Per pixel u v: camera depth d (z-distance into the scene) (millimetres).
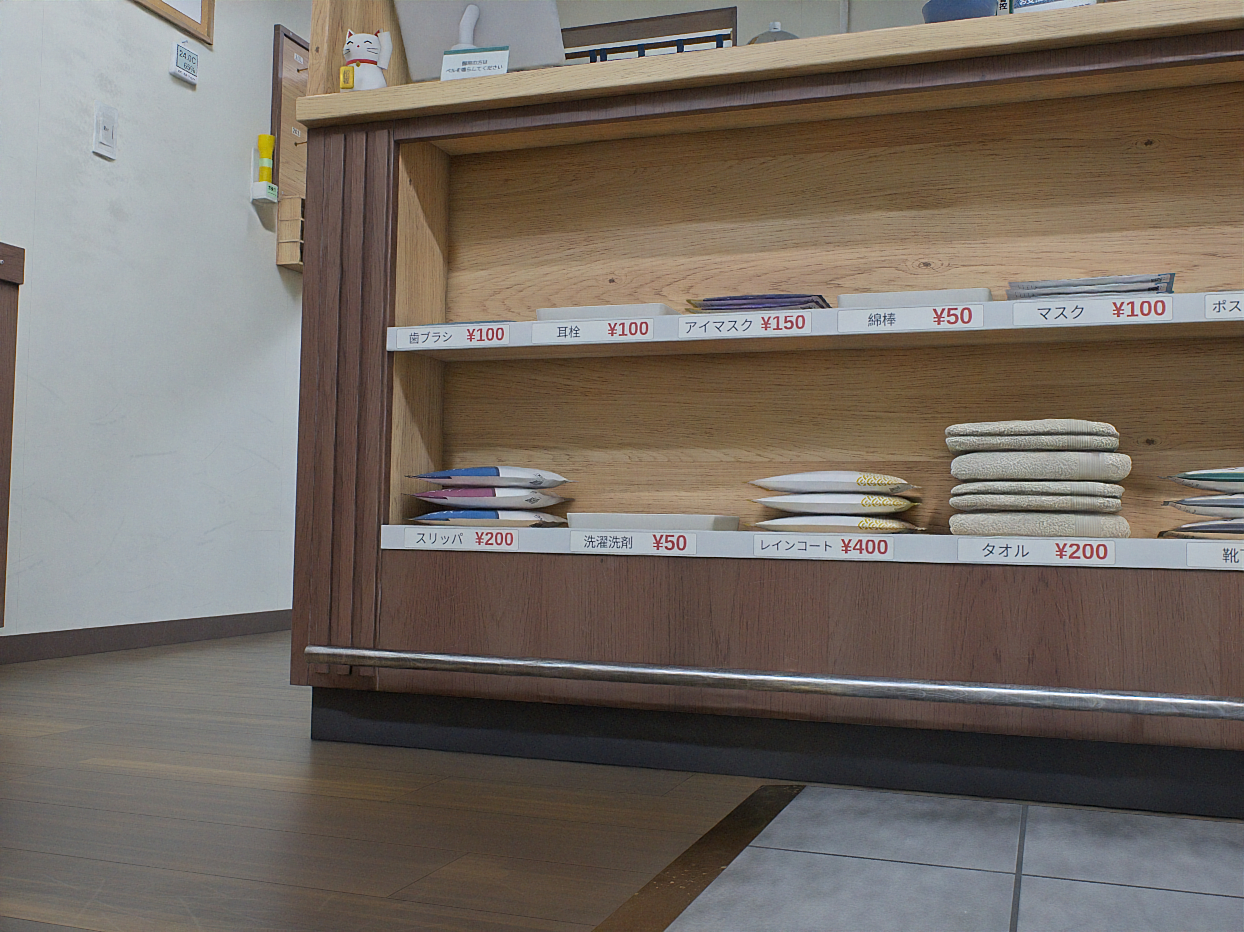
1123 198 1527
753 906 976
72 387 2716
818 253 1651
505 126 1628
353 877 1051
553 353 1720
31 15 2607
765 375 1666
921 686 1357
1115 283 1405
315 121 1702
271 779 1447
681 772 1533
